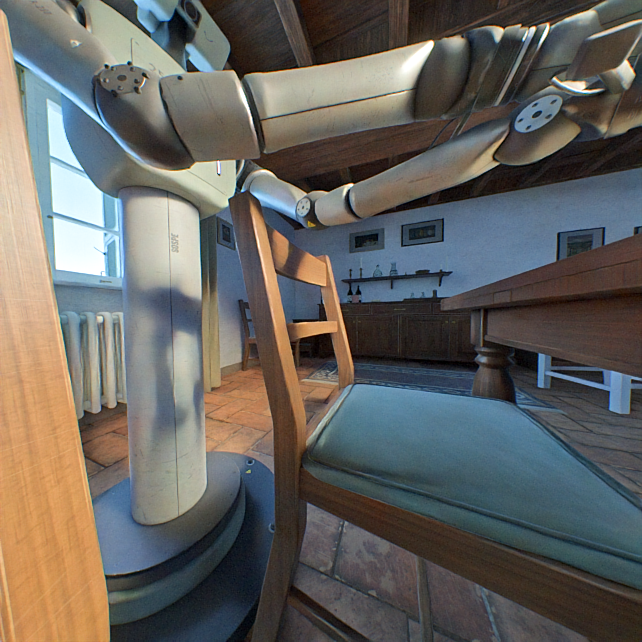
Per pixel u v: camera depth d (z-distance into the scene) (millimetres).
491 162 257
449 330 2121
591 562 163
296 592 300
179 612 348
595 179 2013
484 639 340
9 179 109
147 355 412
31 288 108
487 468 251
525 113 206
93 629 103
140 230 403
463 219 2424
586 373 1823
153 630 328
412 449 288
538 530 182
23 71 1012
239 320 2081
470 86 226
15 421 95
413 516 214
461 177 271
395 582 414
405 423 356
